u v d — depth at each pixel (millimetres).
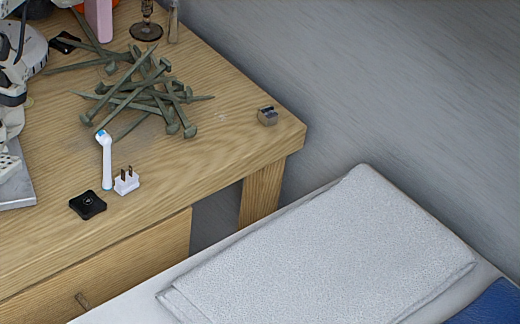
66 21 1502
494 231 1191
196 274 1151
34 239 1207
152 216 1276
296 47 1346
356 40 1243
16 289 1198
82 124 1349
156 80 1305
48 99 1380
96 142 1327
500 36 1058
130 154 1314
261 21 1384
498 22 1052
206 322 1113
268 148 1343
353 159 1351
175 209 1299
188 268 1187
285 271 1164
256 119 1372
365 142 1315
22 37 1157
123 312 1139
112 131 1342
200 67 1443
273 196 1473
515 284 1194
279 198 1540
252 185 1456
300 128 1364
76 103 1377
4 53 1125
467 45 1100
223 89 1412
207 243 1796
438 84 1162
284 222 1212
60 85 1402
